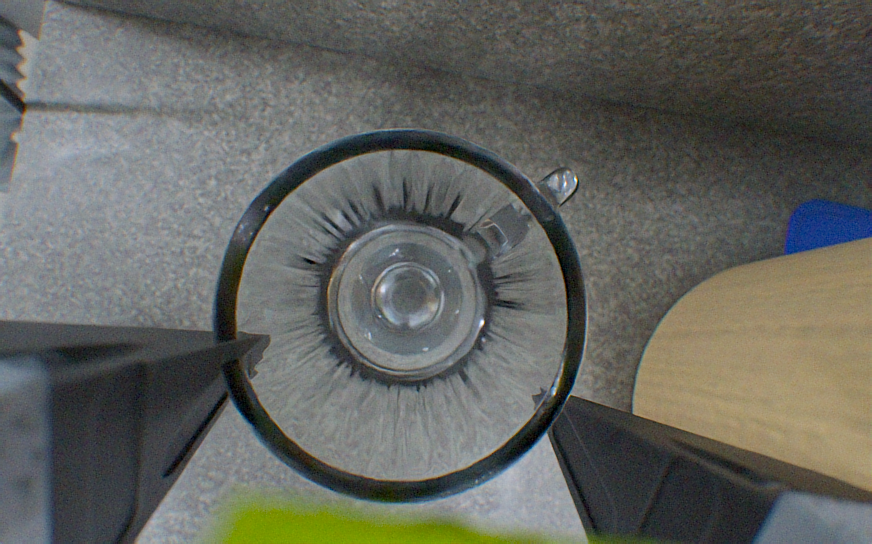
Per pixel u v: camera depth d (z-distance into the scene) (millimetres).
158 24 209
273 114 212
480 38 186
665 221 224
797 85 187
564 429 92
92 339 56
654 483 61
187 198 207
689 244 224
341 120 214
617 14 159
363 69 216
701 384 164
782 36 158
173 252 206
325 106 214
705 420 156
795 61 171
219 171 209
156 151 207
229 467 204
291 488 205
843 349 114
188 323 205
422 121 217
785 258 184
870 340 108
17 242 201
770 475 55
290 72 213
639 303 221
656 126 225
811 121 215
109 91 207
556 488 214
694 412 163
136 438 52
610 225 221
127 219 205
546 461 214
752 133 229
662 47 174
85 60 206
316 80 214
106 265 203
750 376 140
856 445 100
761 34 159
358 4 175
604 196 222
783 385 126
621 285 221
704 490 53
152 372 51
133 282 204
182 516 201
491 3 163
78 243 203
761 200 228
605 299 220
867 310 115
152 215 206
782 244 228
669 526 57
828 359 116
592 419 80
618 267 221
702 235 225
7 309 199
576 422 86
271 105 212
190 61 210
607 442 74
